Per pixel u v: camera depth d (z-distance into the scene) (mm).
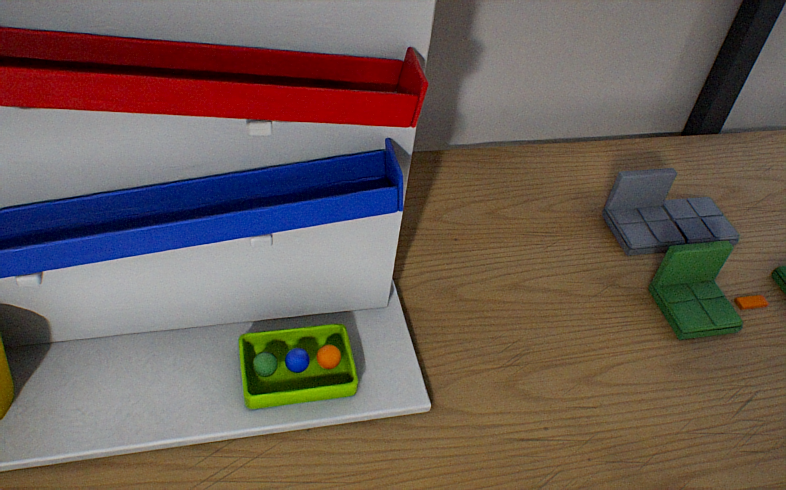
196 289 470
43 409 442
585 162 686
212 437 442
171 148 392
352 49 374
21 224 399
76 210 400
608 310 556
